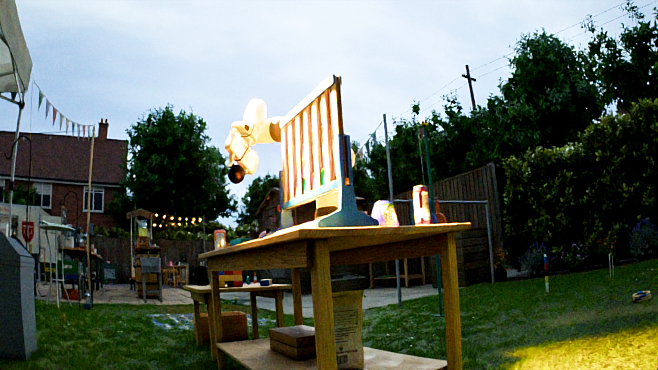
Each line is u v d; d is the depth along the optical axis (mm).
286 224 1500
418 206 1289
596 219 4849
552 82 13266
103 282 12305
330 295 944
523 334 1980
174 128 17238
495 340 2001
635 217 4168
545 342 1685
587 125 13033
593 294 2576
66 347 1854
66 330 2292
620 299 2072
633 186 4232
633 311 1656
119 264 13886
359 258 1708
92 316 3348
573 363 1248
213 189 18560
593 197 4846
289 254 1035
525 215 5863
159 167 17107
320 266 946
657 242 3503
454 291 1196
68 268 5018
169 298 7085
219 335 1853
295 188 1443
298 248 990
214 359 2015
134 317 3806
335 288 7681
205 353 2271
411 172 13230
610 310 1884
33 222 9300
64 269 4967
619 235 4324
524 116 8819
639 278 2502
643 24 5694
